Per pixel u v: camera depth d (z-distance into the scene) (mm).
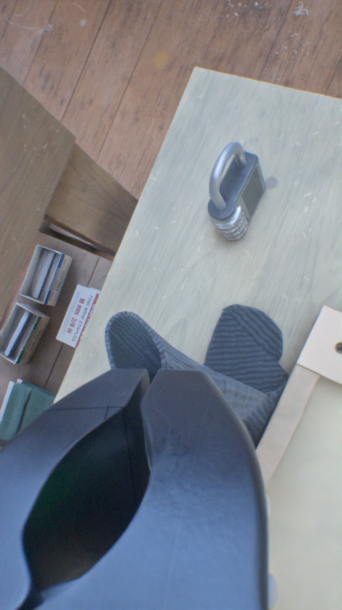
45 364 911
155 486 92
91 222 459
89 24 1269
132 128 1189
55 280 891
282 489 380
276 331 405
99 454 116
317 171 415
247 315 415
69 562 108
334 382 378
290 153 424
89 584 75
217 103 453
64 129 356
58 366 902
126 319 192
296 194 418
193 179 451
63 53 1285
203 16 1164
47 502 96
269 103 436
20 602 74
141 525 84
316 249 407
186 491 90
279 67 1086
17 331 896
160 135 1162
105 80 1232
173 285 444
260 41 1109
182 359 191
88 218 451
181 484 92
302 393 342
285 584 371
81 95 1250
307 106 425
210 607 70
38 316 881
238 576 74
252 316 413
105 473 120
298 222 414
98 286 896
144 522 84
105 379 139
